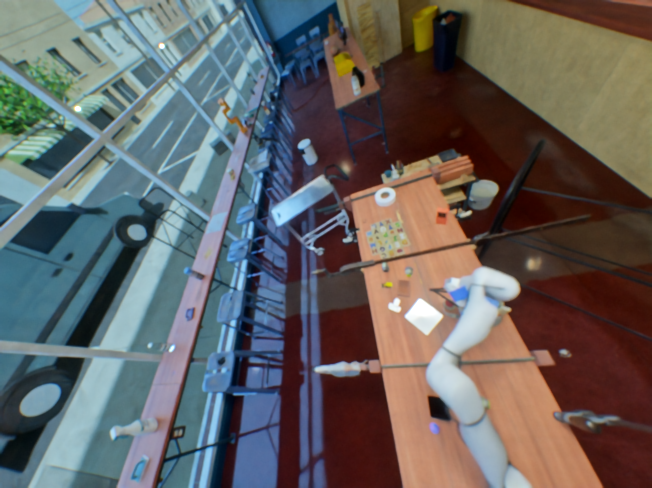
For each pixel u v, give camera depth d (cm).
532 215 217.4
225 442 214.4
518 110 292.1
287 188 424.8
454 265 127.0
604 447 132.8
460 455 88.1
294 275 303.8
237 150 362.4
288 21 701.7
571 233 196.2
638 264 168.1
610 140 203.7
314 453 190.3
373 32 493.7
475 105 330.4
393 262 143.7
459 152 296.4
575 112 228.5
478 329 56.9
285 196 413.4
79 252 430.6
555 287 181.4
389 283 135.4
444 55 388.2
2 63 144.7
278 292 299.9
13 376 324.6
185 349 179.5
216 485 203.2
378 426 181.9
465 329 58.7
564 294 176.8
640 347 146.9
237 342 273.1
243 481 201.3
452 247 130.8
